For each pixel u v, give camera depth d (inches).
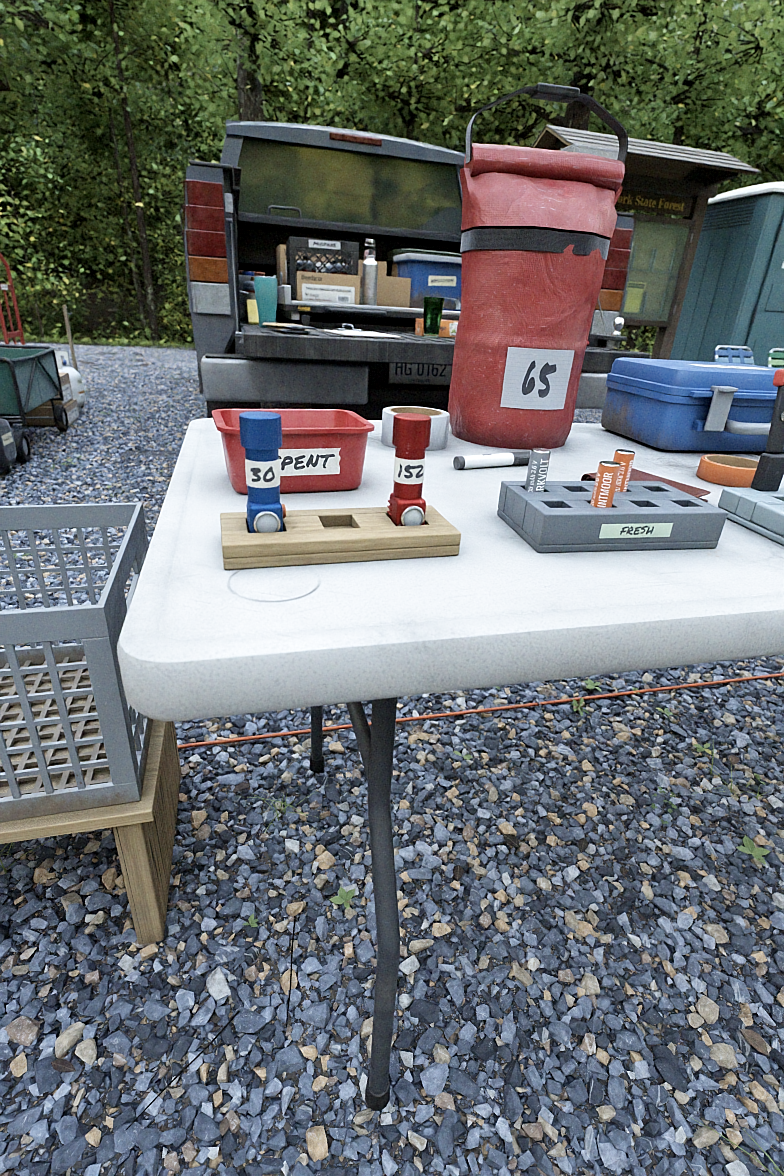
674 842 45.81
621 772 52.27
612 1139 28.69
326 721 56.35
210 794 47.22
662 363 37.27
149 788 31.85
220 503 22.52
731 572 19.20
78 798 29.85
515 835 45.34
